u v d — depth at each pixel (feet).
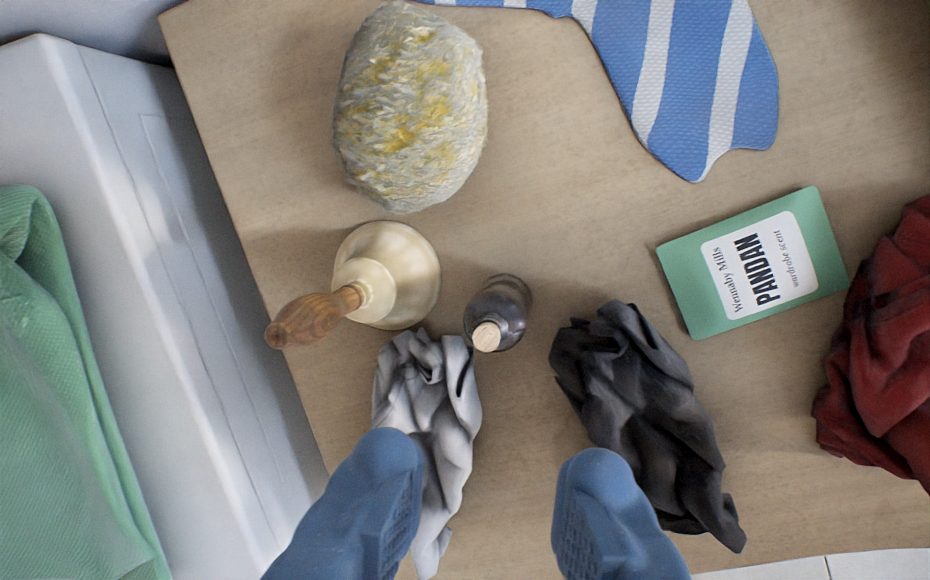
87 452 1.284
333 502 0.452
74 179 1.292
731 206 1.176
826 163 1.126
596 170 1.207
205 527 1.443
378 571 0.421
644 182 1.196
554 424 1.351
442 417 1.261
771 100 1.107
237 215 1.381
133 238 1.319
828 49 1.083
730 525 1.133
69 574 1.520
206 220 1.605
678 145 1.156
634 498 0.486
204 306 1.509
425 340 1.257
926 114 1.079
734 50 1.100
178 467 1.417
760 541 1.323
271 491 1.571
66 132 1.269
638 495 0.492
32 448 1.419
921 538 1.255
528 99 1.201
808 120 1.115
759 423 1.263
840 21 1.070
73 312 1.291
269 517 1.535
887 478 1.239
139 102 1.475
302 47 1.263
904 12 1.053
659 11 1.108
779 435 1.261
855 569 4.179
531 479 1.394
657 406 1.207
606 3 1.121
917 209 1.059
